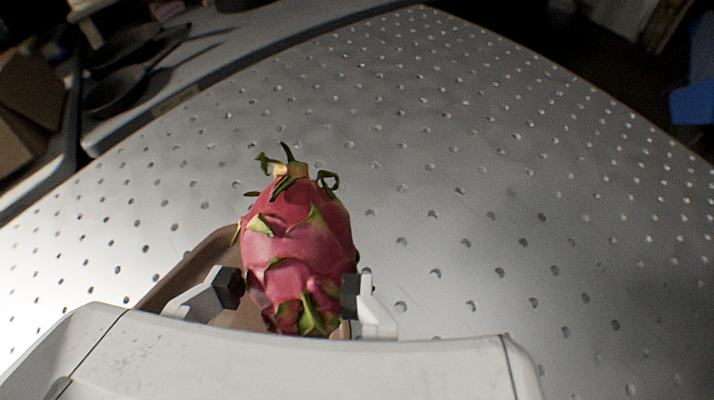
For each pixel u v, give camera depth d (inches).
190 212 13.72
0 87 13.44
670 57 90.13
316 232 6.10
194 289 5.00
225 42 24.45
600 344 9.20
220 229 12.13
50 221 13.54
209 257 11.91
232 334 3.80
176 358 3.29
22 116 15.25
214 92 19.93
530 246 12.11
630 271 10.87
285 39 24.20
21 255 12.05
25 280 11.11
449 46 22.91
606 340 9.25
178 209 13.85
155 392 2.79
